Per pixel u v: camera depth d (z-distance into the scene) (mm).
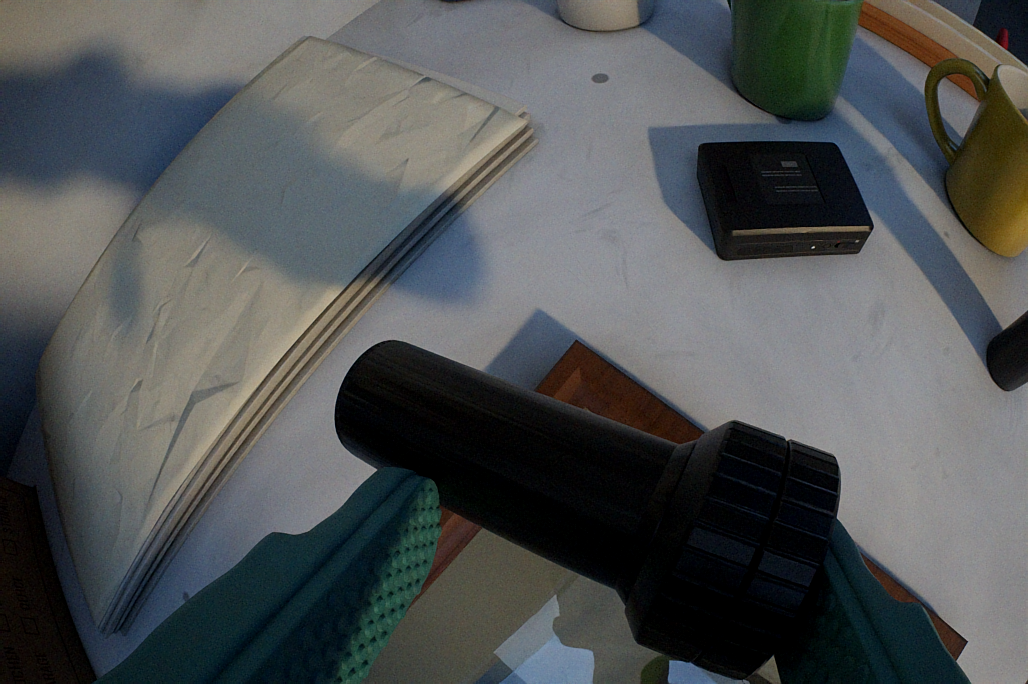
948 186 203
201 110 374
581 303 237
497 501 92
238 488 247
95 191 327
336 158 277
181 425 237
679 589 69
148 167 364
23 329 320
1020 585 129
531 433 93
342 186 265
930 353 186
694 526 70
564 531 86
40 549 264
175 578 237
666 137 262
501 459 92
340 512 76
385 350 114
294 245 258
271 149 303
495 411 98
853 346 199
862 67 253
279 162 293
